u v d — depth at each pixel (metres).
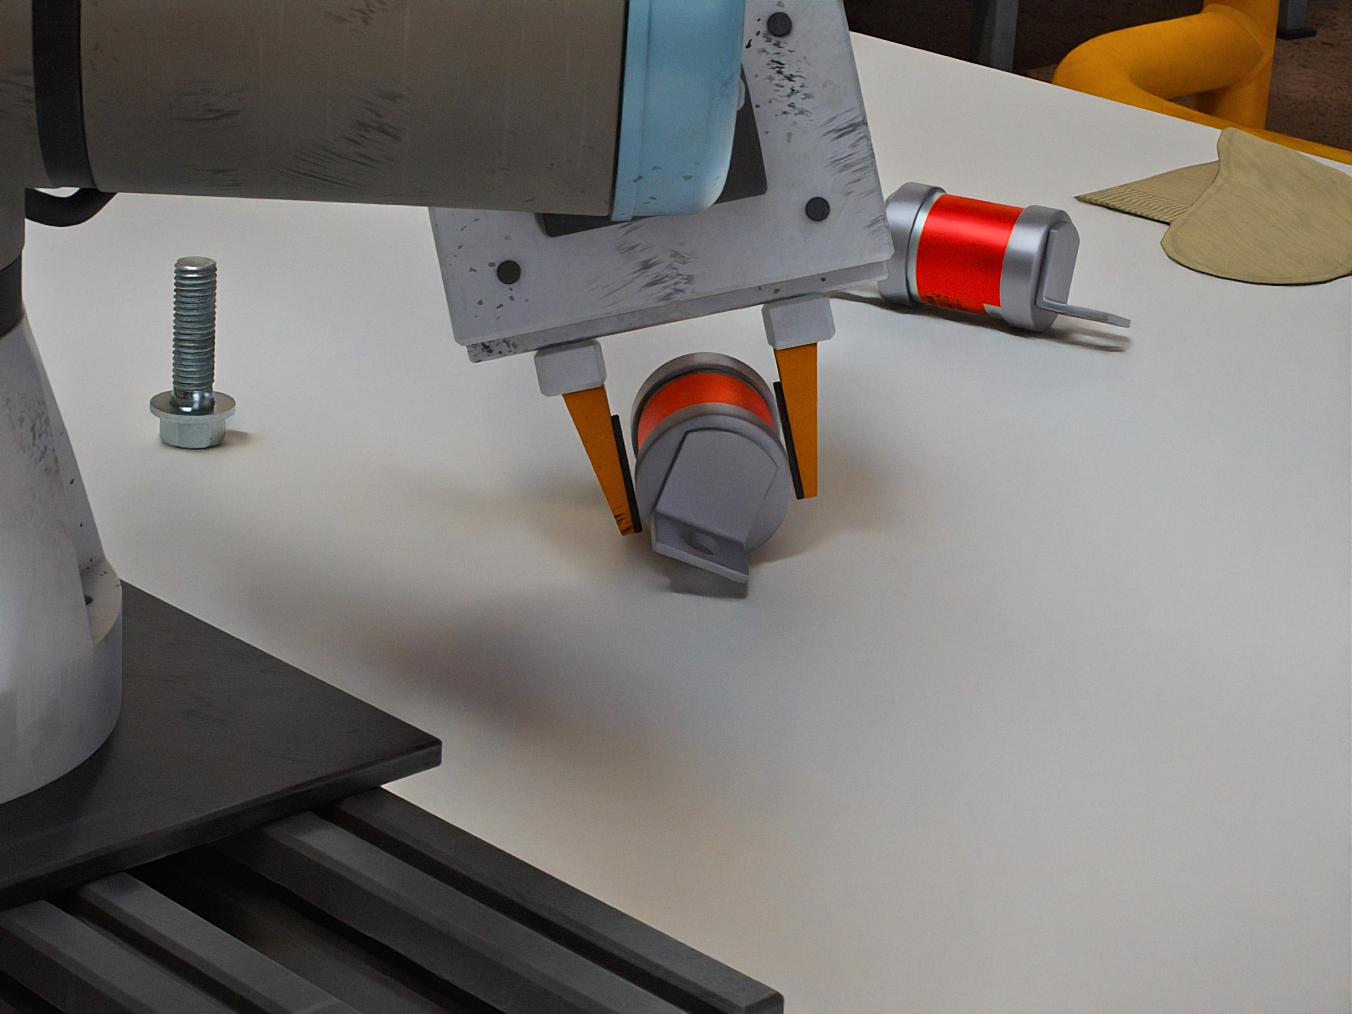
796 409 0.850
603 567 0.846
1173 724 0.774
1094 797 0.733
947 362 1.028
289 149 0.579
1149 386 1.019
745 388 0.875
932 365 1.024
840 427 0.962
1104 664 0.806
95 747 0.635
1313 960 0.664
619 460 0.854
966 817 0.719
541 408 0.961
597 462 0.851
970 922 0.672
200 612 0.800
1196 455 0.960
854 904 0.677
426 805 0.708
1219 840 0.716
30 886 0.586
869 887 0.684
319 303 1.044
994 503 0.910
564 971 0.578
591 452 0.850
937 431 0.965
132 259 1.078
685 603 0.826
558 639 0.799
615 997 0.570
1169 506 0.917
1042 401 0.998
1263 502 0.925
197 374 0.904
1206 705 0.786
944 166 1.263
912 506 0.903
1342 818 0.730
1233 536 0.897
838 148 0.830
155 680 0.669
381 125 0.574
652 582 0.838
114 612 0.643
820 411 0.975
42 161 0.583
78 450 0.903
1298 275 1.144
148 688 0.665
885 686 0.785
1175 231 1.184
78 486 0.655
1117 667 0.805
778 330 0.844
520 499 0.889
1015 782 0.738
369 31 0.563
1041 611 0.836
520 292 0.832
